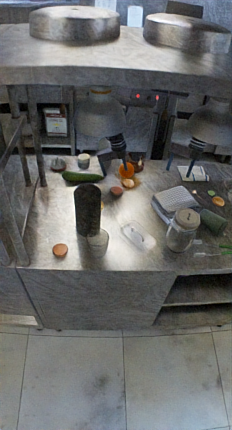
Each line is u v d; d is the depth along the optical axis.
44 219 1.098
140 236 1.078
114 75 0.448
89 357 1.477
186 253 1.039
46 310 1.241
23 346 1.477
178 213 0.943
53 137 2.700
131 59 0.484
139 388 1.370
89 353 1.495
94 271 0.958
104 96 0.742
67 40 0.572
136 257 1.008
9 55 0.471
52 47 0.522
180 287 1.315
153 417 1.258
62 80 0.450
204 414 1.273
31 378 1.351
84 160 1.311
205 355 1.525
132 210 1.177
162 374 1.434
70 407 1.264
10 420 1.177
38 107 3.092
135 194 1.250
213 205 1.244
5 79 0.438
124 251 1.023
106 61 0.461
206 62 0.534
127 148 2.679
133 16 2.378
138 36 0.665
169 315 1.517
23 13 2.285
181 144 1.048
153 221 1.142
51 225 1.079
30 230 1.051
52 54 0.480
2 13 2.261
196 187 1.324
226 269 1.000
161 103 1.683
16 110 0.947
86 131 0.777
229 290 1.316
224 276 1.375
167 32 0.590
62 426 1.190
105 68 0.438
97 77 0.449
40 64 0.430
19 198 1.170
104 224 1.108
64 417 1.223
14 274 0.973
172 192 1.181
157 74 0.449
